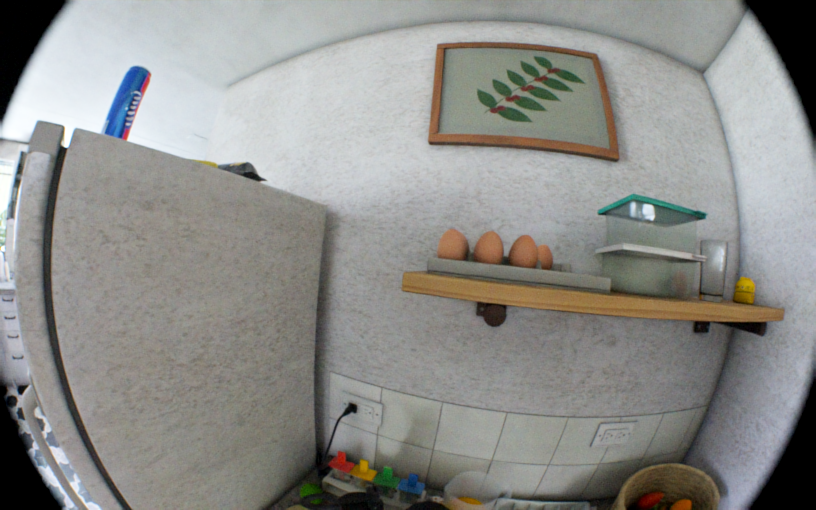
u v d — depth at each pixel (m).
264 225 0.427
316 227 0.574
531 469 0.468
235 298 0.377
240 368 0.385
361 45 0.660
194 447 0.260
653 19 0.259
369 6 0.527
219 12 0.432
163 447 0.204
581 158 0.474
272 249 0.453
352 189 0.640
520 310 0.511
